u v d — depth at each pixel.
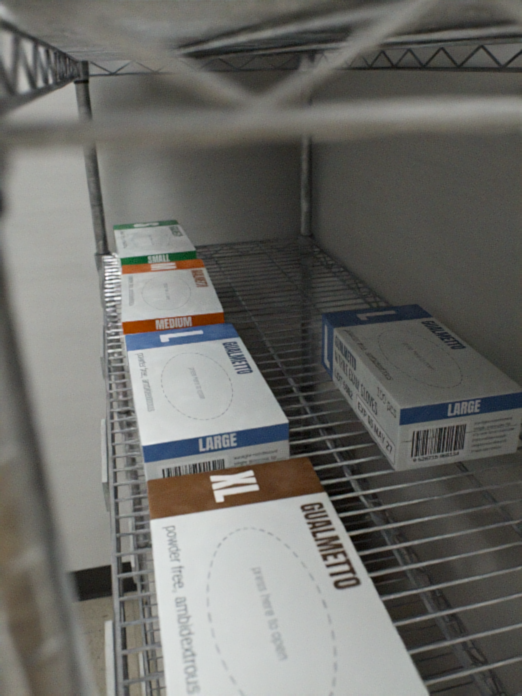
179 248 1.064
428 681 0.387
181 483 0.468
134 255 1.033
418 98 0.873
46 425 1.501
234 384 0.610
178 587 0.374
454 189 0.811
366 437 1.245
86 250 1.363
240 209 1.407
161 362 0.659
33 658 0.135
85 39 0.374
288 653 0.329
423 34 0.356
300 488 0.459
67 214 1.324
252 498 0.449
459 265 0.823
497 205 0.724
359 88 1.068
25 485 0.122
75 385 1.479
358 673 0.317
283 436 0.549
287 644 0.335
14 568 0.125
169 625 0.348
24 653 0.133
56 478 1.563
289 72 1.316
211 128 0.109
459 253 0.819
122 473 1.602
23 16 0.201
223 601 0.363
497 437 0.597
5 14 0.199
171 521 0.429
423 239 0.912
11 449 0.118
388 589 1.224
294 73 1.319
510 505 0.772
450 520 0.934
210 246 1.347
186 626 0.347
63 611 0.139
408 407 0.562
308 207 1.353
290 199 1.425
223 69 1.215
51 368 1.448
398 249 0.998
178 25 0.297
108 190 1.325
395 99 0.942
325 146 1.271
